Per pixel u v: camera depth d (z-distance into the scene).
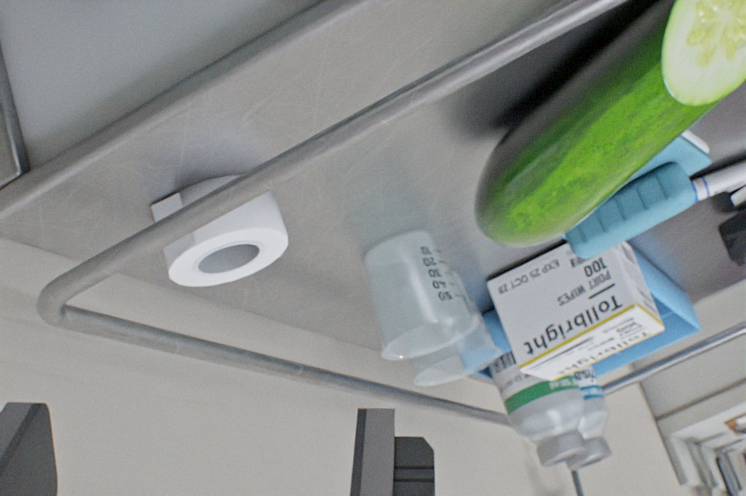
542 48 0.495
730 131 0.651
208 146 0.479
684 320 0.936
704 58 0.468
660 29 0.463
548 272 0.726
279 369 0.638
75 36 0.488
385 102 0.417
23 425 0.215
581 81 0.496
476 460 0.995
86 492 0.523
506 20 0.465
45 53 0.493
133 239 0.451
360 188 0.562
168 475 0.586
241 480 0.646
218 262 0.532
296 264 0.621
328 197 0.560
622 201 0.629
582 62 0.505
